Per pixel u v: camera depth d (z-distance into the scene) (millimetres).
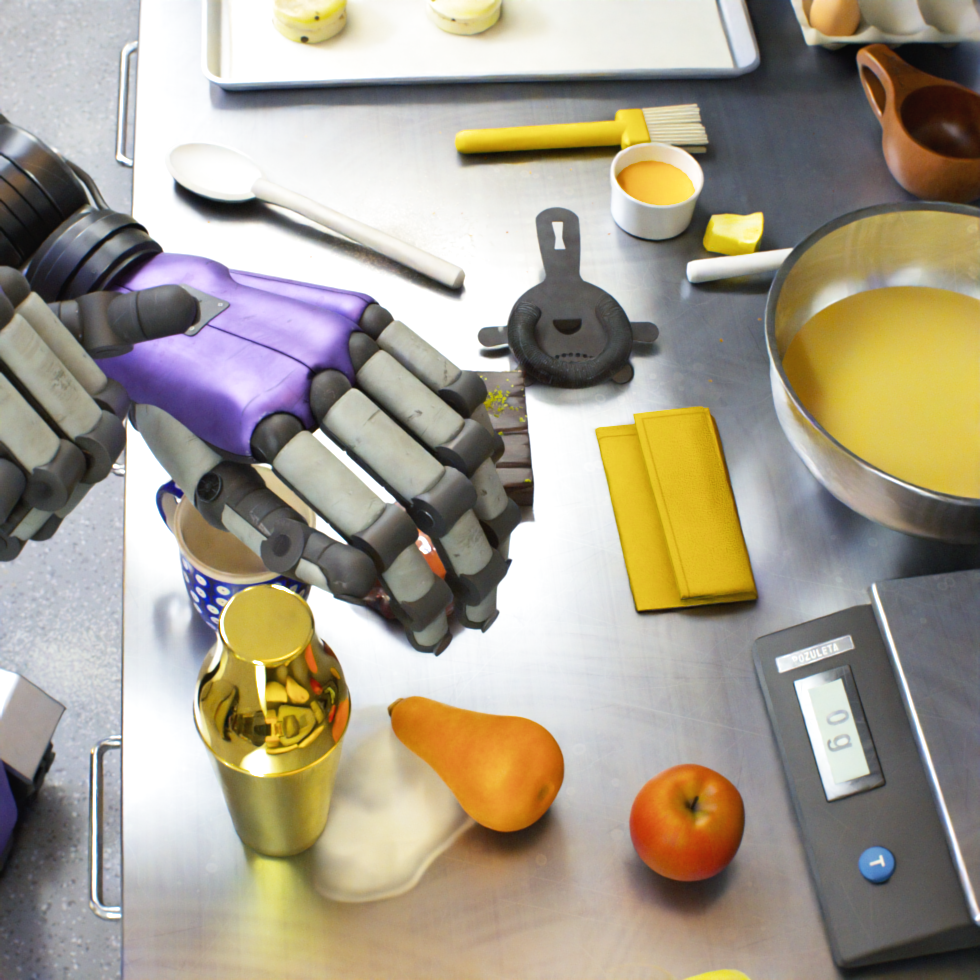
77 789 2194
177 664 1250
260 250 1470
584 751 1227
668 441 1356
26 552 2384
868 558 1326
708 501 1326
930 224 1389
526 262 1475
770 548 1327
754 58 1602
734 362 1425
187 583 1216
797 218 1518
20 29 2968
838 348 1384
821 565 1321
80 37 2960
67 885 2122
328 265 1464
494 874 1173
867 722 1198
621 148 1555
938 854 1139
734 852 1141
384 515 1043
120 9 3004
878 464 1323
